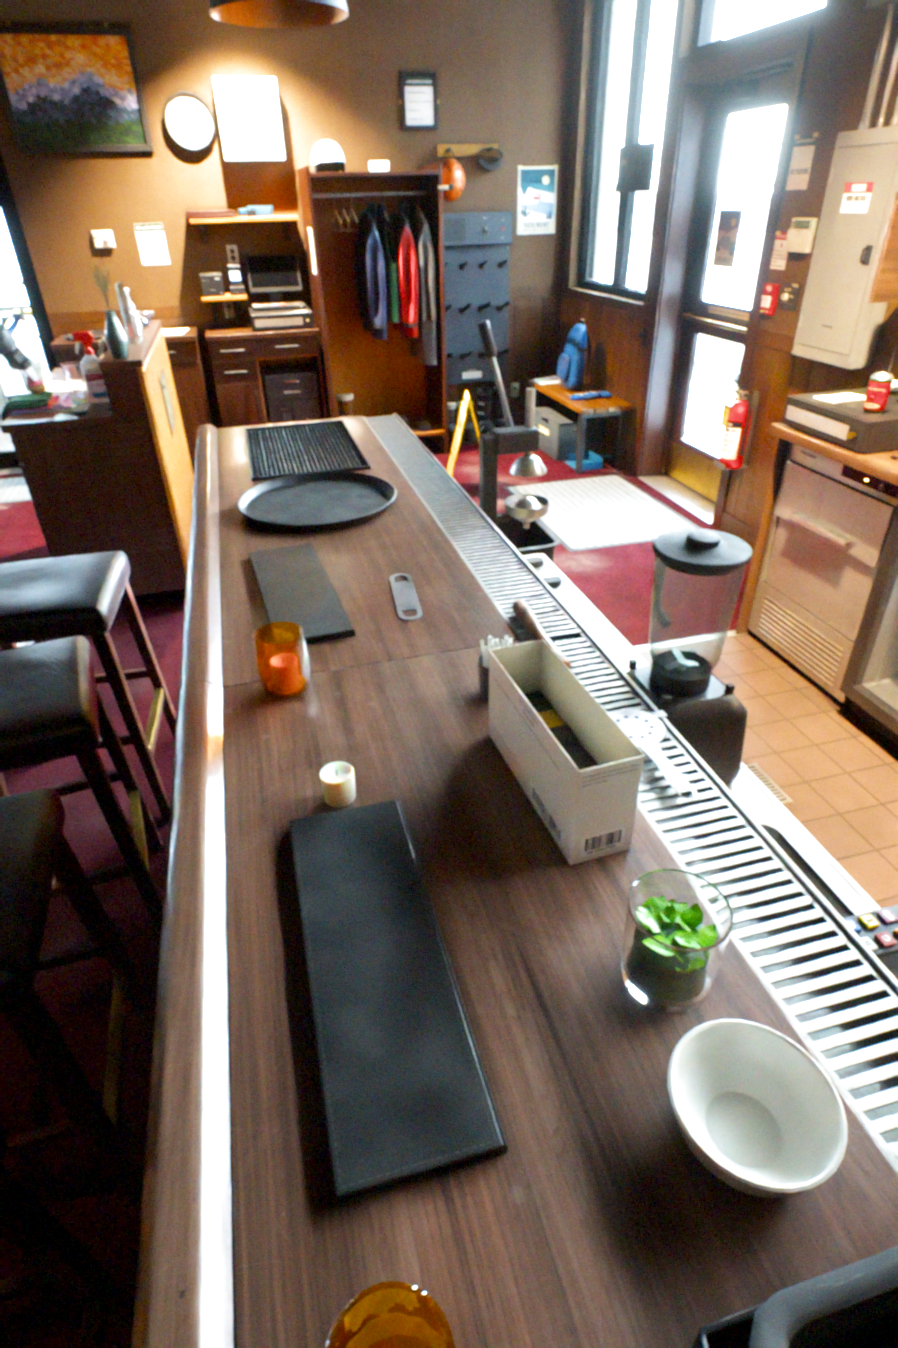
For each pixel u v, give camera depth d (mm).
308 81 4757
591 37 4903
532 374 6109
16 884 1161
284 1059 591
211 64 4593
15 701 1585
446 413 5510
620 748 748
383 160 5081
